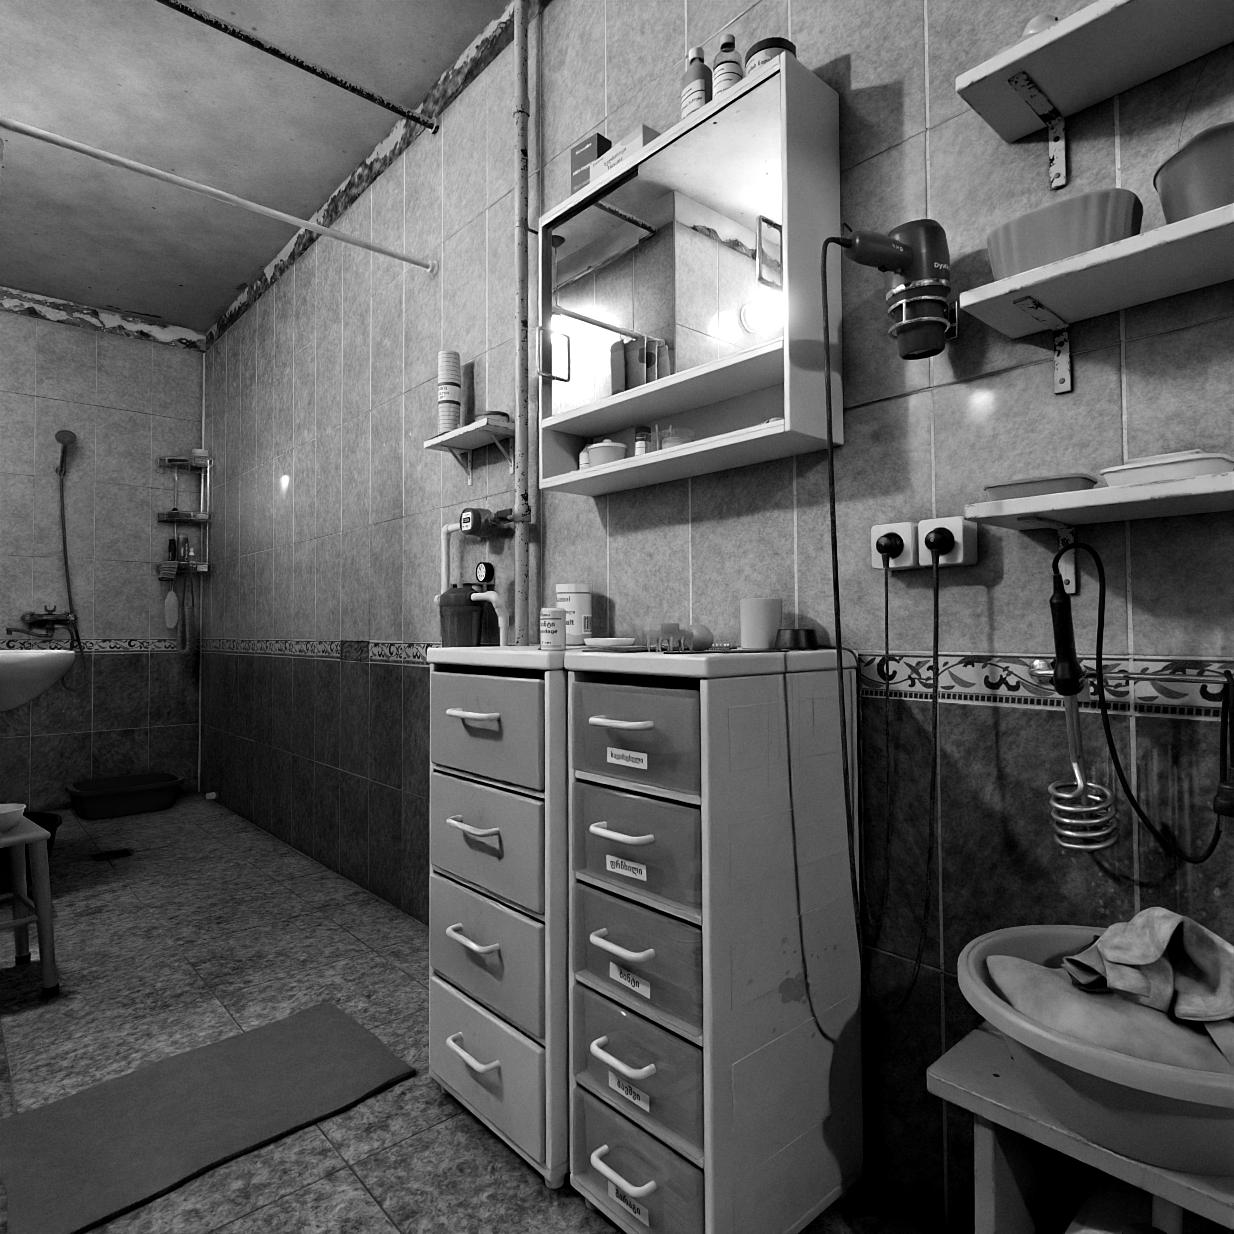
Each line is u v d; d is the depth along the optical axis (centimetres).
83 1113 142.5
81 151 176.2
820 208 126.0
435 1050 147.5
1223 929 90.3
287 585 329.6
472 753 139.3
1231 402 90.5
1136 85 97.9
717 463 142.6
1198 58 93.4
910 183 120.9
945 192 116.7
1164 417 95.4
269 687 344.7
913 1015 118.3
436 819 148.7
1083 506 87.2
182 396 429.5
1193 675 88.8
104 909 250.2
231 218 317.1
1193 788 92.6
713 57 152.3
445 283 231.3
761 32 143.4
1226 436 90.8
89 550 399.0
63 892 267.4
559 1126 122.6
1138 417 97.5
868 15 126.9
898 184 122.4
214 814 379.7
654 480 158.7
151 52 226.2
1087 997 78.9
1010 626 108.6
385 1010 182.1
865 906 124.6
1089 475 92.1
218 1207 120.1
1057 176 104.3
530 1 201.4
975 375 112.9
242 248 342.3
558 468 170.4
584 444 175.6
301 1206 120.3
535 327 196.2
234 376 393.2
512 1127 127.9
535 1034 123.6
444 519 229.4
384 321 262.4
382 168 267.4
